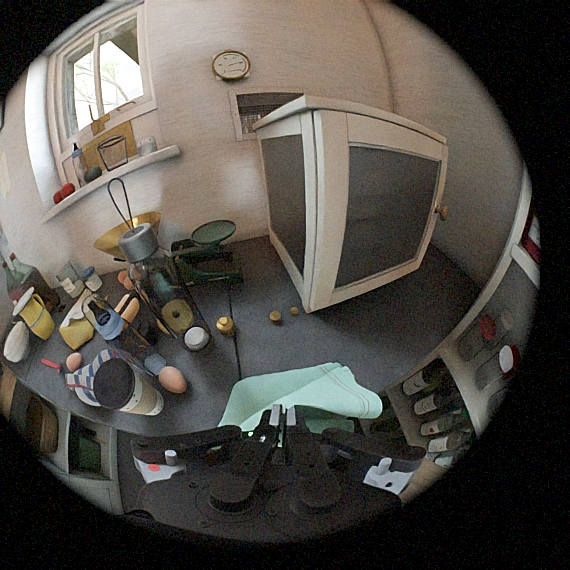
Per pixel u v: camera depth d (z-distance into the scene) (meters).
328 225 0.210
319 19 0.167
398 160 0.174
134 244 0.162
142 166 0.397
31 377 0.161
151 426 0.177
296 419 0.083
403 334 0.242
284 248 0.438
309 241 0.260
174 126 0.378
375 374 0.205
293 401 0.101
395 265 0.303
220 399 0.226
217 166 0.469
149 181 0.451
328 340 0.284
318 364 0.252
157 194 0.479
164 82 0.290
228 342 0.316
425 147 0.152
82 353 0.287
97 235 0.499
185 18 0.149
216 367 0.275
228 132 0.417
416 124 0.138
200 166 0.460
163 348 0.313
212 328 0.347
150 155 0.384
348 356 0.248
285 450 0.058
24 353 0.199
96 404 0.169
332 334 0.292
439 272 0.323
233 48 0.257
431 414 0.222
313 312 0.341
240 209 0.557
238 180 0.503
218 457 0.054
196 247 0.438
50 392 0.160
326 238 0.221
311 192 0.212
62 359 0.257
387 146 0.155
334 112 0.131
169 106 0.339
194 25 0.178
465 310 0.201
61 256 0.496
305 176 0.215
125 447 0.508
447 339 0.205
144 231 0.169
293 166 0.256
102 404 0.121
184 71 0.283
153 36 0.171
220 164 0.467
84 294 0.464
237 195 0.530
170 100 0.329
